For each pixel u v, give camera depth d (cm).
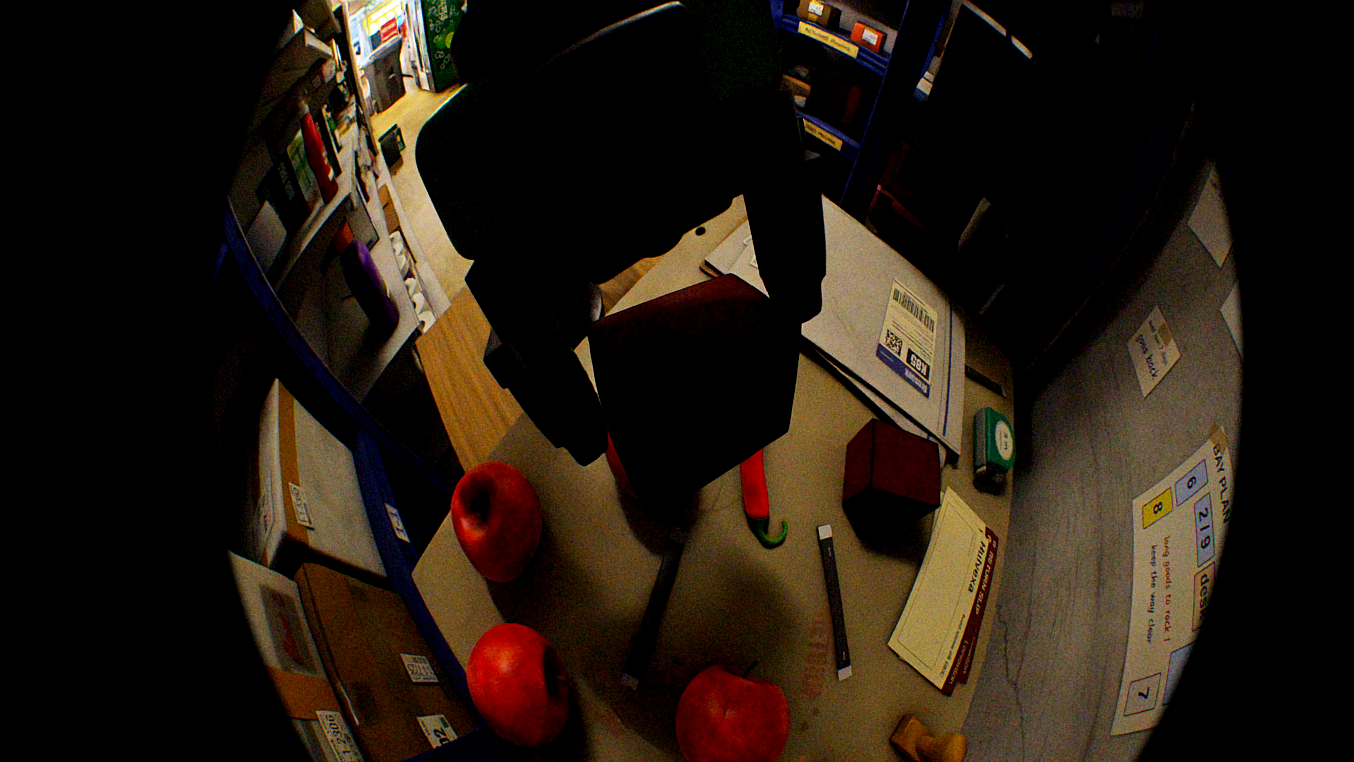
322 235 24.4
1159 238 11.7
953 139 32.1
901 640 21.1
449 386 43.0
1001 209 31.8
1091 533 17.8
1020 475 37.0
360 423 38.4
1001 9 35.3
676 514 24.5
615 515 23.6
